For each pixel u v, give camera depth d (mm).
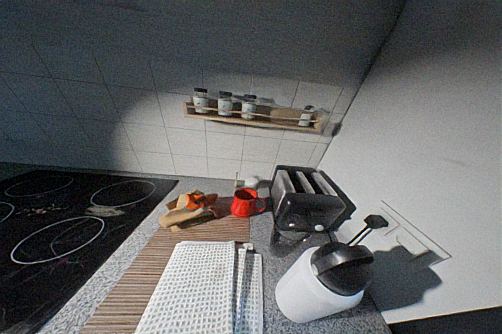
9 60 423
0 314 244
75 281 295
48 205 456
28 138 576
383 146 363
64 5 362
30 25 383
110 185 578
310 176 558
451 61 257
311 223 433
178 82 465
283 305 276
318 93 492
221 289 298
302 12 376
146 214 468
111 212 460
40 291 275
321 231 472
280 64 444
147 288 300
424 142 279
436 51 282
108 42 406
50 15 372
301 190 476
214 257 355
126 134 573
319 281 193
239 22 386
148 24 385
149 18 379
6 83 459
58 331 237
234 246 387
